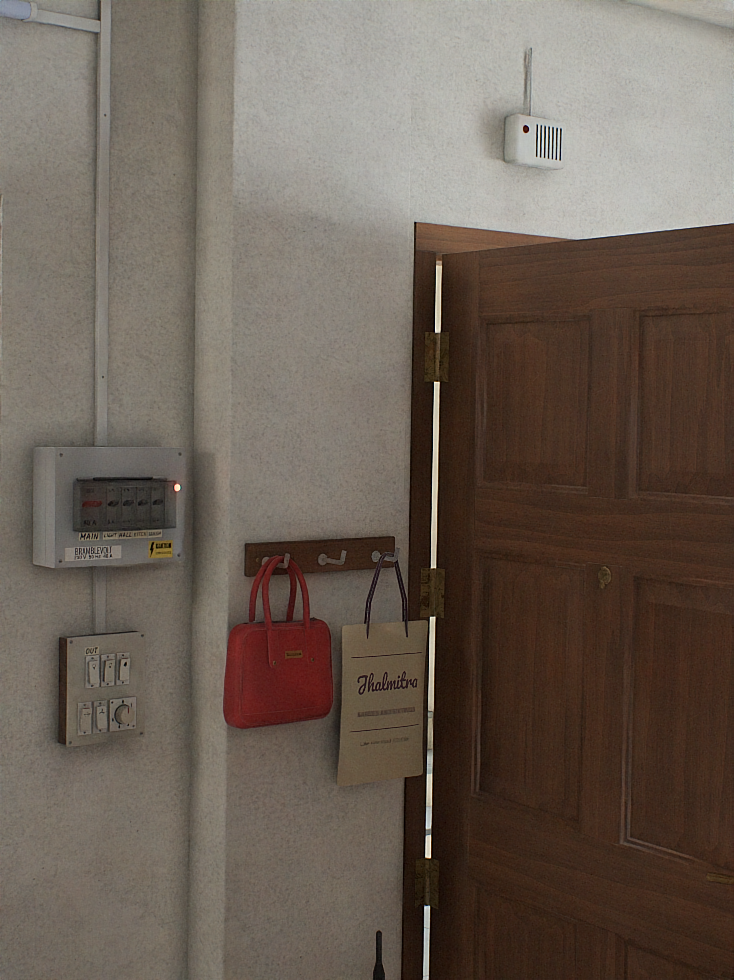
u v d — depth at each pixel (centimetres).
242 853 309.8
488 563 338.2
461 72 350.3
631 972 306.1
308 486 315.5
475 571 340.2
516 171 361.9
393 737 323.9
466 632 342.6
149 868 310.1
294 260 310.9
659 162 391.6
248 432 306.0
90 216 295.5
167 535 300.1
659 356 297.1
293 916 318.2
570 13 370.2
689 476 291.9
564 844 319.1
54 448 285.0
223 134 302.9
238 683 298.0
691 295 290.1
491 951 338.2
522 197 363.5
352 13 316.8
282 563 304.7
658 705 298.6
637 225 387.7
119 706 299.8
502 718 334.2
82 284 295.1
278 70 306.4
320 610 318.8
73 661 293.8
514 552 329.9
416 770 329.6
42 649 293.5
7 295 285.9
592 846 312.7
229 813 307.4
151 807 309.7
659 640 298.2
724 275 283.8
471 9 351.2
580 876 315.5
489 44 355.0
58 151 290.8
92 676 295.4
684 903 293.6
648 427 300.0
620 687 306.0
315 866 321.1
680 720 294.2
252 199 304.1
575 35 371.6
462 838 344.7
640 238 300.0
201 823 312.4
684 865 293.6
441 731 350.0
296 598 315.0
